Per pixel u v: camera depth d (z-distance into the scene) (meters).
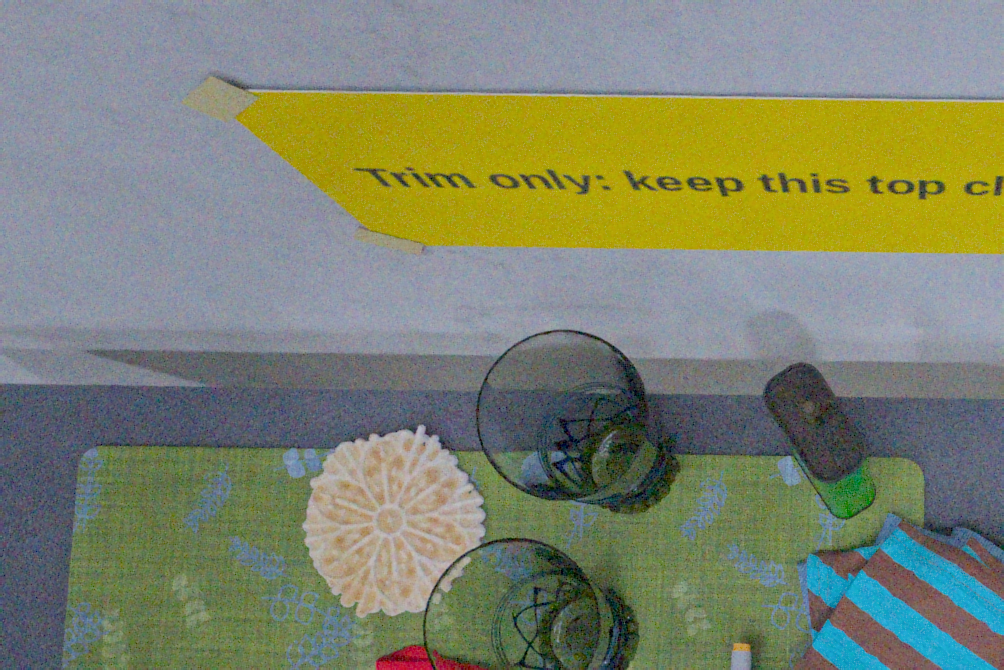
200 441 0.677
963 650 0.628
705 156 0.461
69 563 0.671
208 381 0.847
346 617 0.666
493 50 0.392
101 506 0.672
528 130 0.442
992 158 0.459
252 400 0.679
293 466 0.674
